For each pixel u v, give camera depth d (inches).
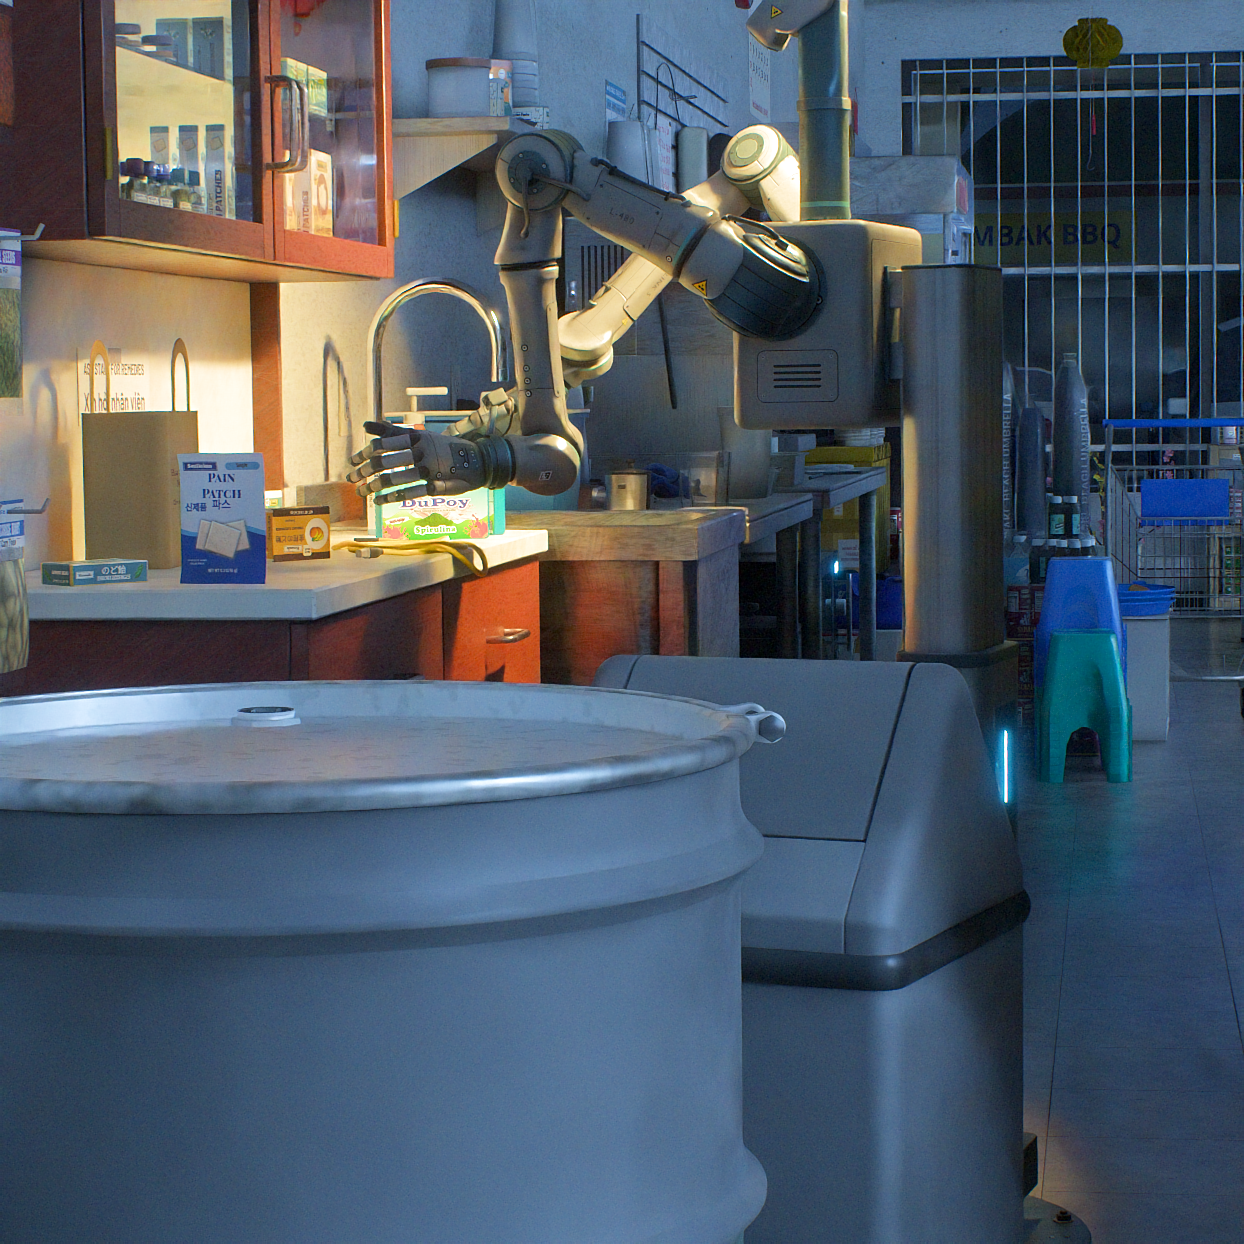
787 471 239.79
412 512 151.02
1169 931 237.30
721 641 176.07
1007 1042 107.83
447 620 139.83
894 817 99.21
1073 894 255.29
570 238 250.01
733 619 181.61
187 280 151.77
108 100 115.84
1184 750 354.36
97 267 138.29
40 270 130.92
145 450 129.36
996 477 143.58
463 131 188.28
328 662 118.68
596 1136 71.98
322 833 68.36
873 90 571.31
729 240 135.72
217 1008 68.48
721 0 362.54
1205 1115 177.31
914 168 368.20
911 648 141.12
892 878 97.93
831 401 139.71
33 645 117.41
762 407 140.94
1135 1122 175.93
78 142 115.56
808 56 143.35
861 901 97.61
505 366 176.23
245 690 91.32
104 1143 69.11
